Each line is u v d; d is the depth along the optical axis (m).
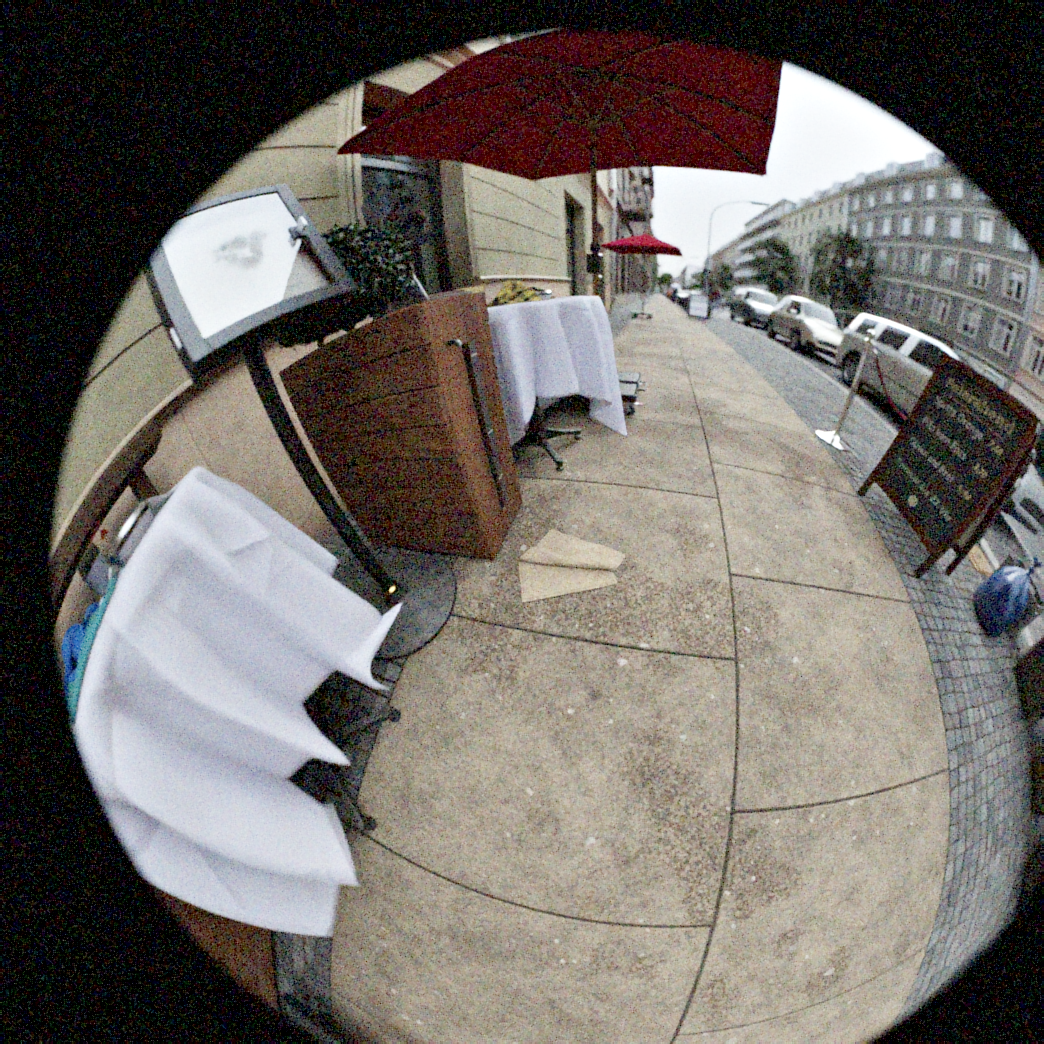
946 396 0.618
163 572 0.094
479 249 1.511
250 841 0.092
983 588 0.733
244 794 0.130
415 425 0.608
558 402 1.723
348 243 0.239
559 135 0.552
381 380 0.509
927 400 0.739
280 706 0.255
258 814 0.130
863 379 2.986
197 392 0.291
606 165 0.887
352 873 0.197
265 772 0.206
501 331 0.745
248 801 0.129
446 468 0.706
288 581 0.339
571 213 3.170
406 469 0.724
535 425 1.320
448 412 0.593
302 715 0.298
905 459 0.959
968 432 0.552
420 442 0.647
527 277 2.291
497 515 0.958
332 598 0.440
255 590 0.215
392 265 0.399
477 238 1.404
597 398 1.030
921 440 0.837
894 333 2.060
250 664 0.230
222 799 0.093
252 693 0.208
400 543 1.017
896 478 1.034
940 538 0.793
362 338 0.418
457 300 0.474
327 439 0.653
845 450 1.635
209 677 0.134
